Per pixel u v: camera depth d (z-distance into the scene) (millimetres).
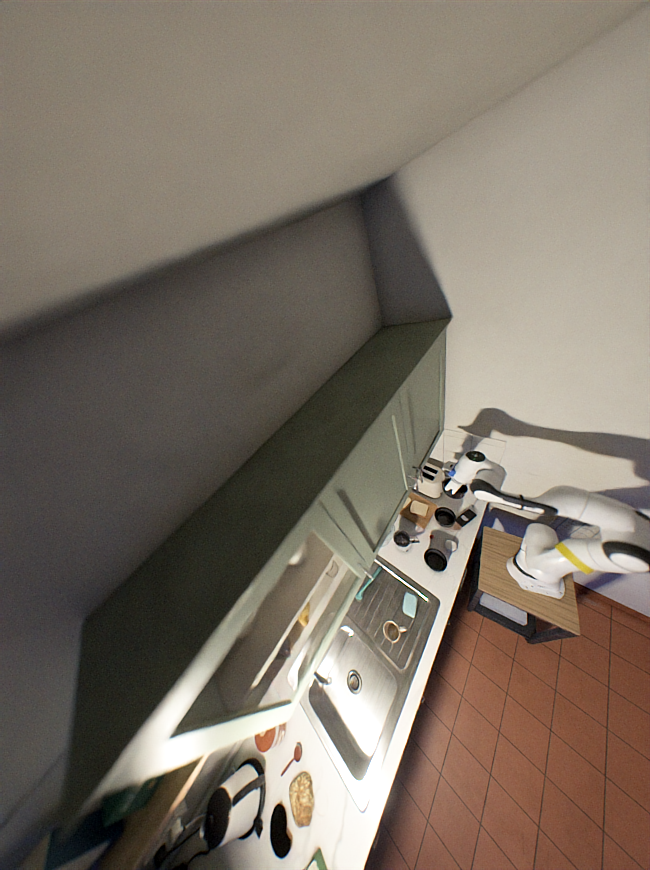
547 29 251
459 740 1310
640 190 474
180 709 383
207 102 117
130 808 549
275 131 172
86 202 141
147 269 340
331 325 836
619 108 432
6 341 323
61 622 468
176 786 587
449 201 661
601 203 512
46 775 511
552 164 517
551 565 866
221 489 646
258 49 104
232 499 596
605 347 667
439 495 1497
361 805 817
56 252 176
